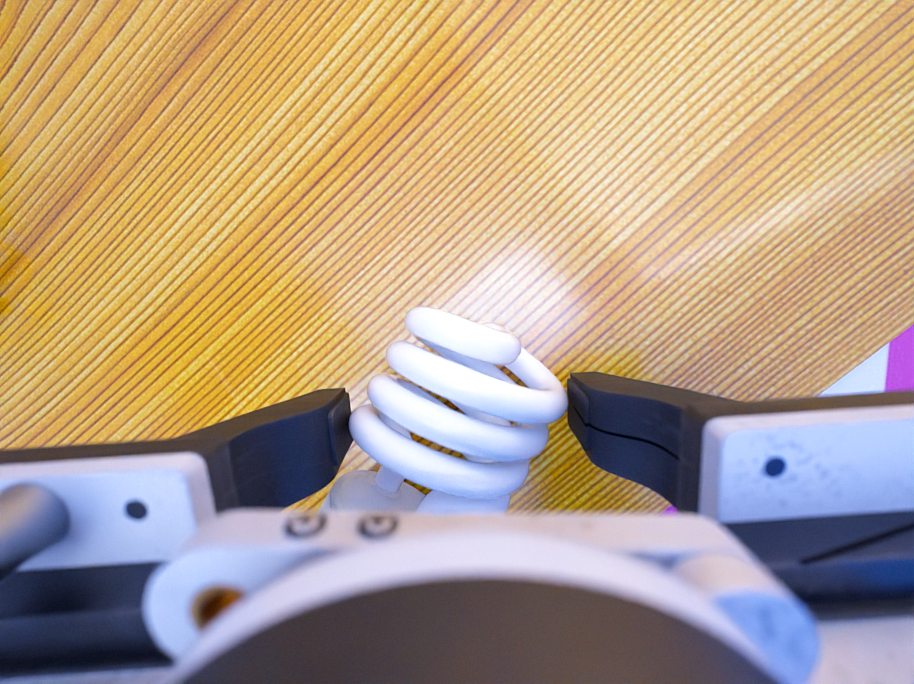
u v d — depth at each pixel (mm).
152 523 53
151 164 172
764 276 142
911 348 137
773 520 55
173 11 171
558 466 151
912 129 136
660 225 146
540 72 152
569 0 150
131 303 174
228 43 168
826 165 139
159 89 172
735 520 55
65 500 52
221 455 60
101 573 53
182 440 60
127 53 174
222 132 168
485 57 154
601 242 149
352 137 161
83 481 52
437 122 157
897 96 137
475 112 155
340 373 162
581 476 150
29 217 180
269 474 97
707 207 144
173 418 171
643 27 147
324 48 162
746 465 53
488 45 154
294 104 164
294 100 164
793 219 141
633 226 147
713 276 144
